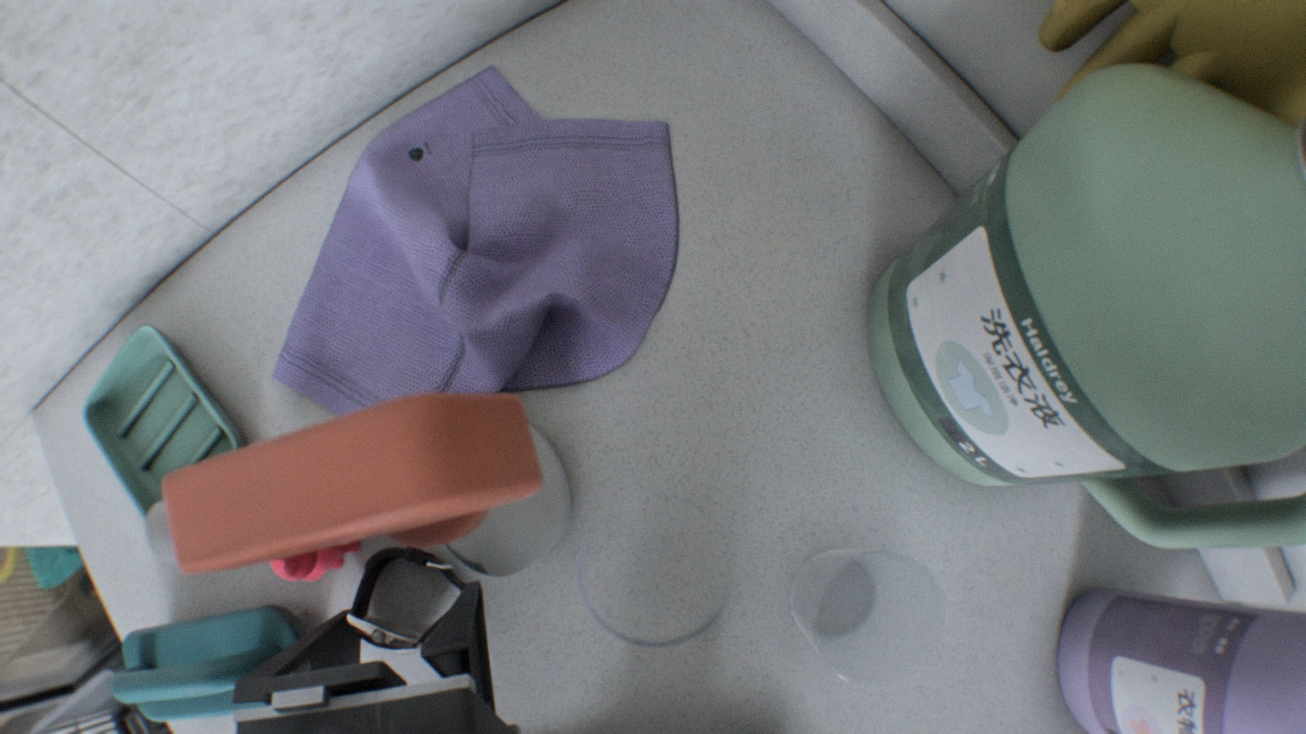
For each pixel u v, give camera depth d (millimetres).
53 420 328
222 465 116
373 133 368
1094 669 261
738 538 318
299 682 195
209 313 343
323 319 333
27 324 279
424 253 304
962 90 308
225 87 273
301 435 116
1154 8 154
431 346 324
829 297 345
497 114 367
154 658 262
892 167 363
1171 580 307
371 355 334
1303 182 95
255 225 355
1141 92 135
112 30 197
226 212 348
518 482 133
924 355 271
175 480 116
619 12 387
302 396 333
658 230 350
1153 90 133
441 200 353
